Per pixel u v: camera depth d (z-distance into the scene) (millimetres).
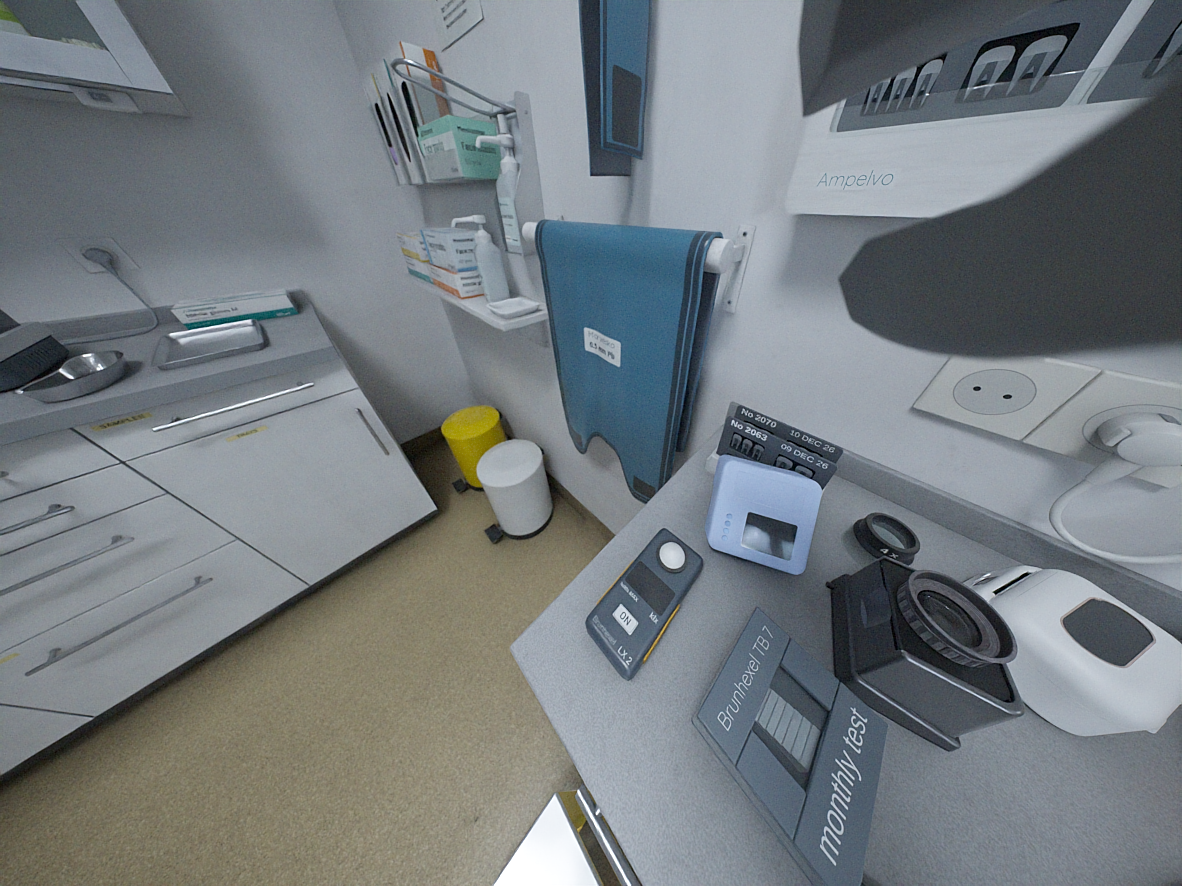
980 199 210
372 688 856
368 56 876
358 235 1125
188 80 773
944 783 196
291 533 891
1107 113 169
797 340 386
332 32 905
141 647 748
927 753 206
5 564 563
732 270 400
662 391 467
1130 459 223
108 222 770
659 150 405
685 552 297
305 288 1078
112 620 693
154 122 762
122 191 767
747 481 298
